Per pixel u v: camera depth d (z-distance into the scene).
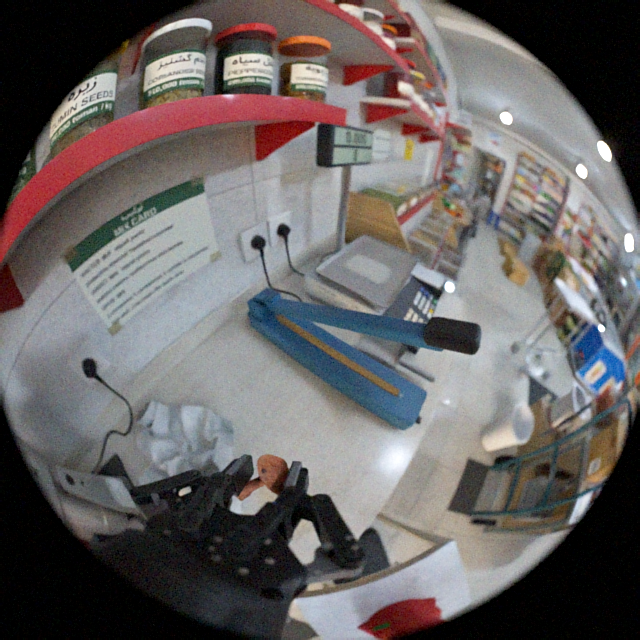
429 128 0.709
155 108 0.074
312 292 0.608
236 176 0.365
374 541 0.480
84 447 0.188
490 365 1.437
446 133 1.646
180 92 0.092
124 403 0.319
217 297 0.496
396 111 0.474
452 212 1.458
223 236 0.425
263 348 0.502
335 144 0.356
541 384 1.221
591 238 1.721
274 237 0.547
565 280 1.592
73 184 0.076
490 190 5.209
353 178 0.724
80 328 0.199
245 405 0.400
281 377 0.452
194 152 0.259
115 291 0.253
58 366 0.150
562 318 1.669
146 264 0.294
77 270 0.166
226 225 0.416
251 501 0.263
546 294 2.221
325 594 0.122
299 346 0.439
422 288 0.601
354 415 0.399
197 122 0.119
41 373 0.102
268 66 0.133
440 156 1.832
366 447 0.352
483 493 0.719
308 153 0.481
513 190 3.417
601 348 0.690
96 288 0.213
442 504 0.746
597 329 0.845
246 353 0.489
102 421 0.256
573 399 0.528
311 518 0.083
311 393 0.431
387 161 0.874
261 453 0.334
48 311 0.121
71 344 0.182
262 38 0.100
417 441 0.354
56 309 0.139
